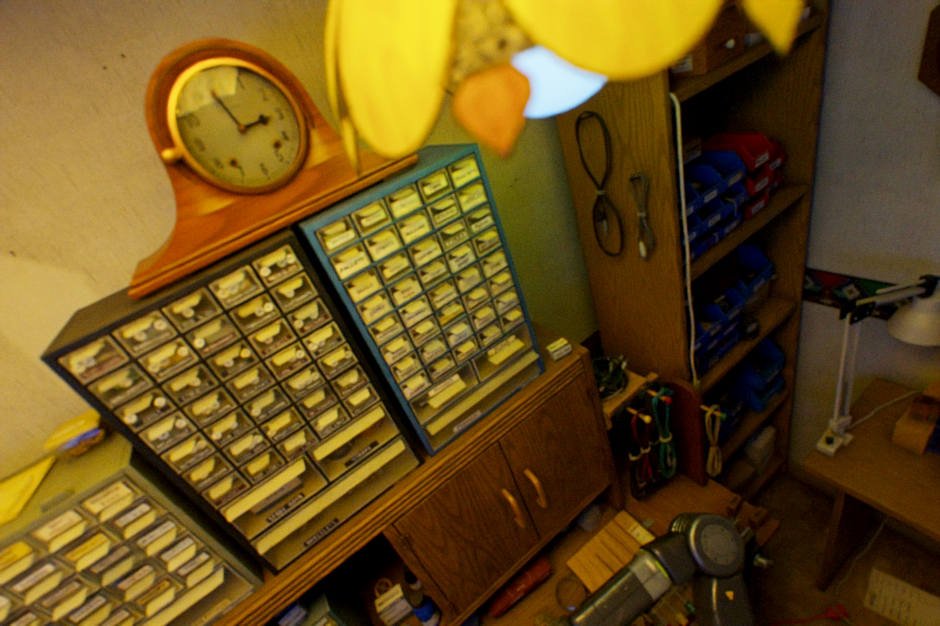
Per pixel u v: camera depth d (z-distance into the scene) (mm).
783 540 1637
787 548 1612
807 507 1702
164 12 645
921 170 999
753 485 1721
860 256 1193
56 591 586
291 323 646
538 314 1244
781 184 1213
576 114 969
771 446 1726
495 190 1042
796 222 1249
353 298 669
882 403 1227
